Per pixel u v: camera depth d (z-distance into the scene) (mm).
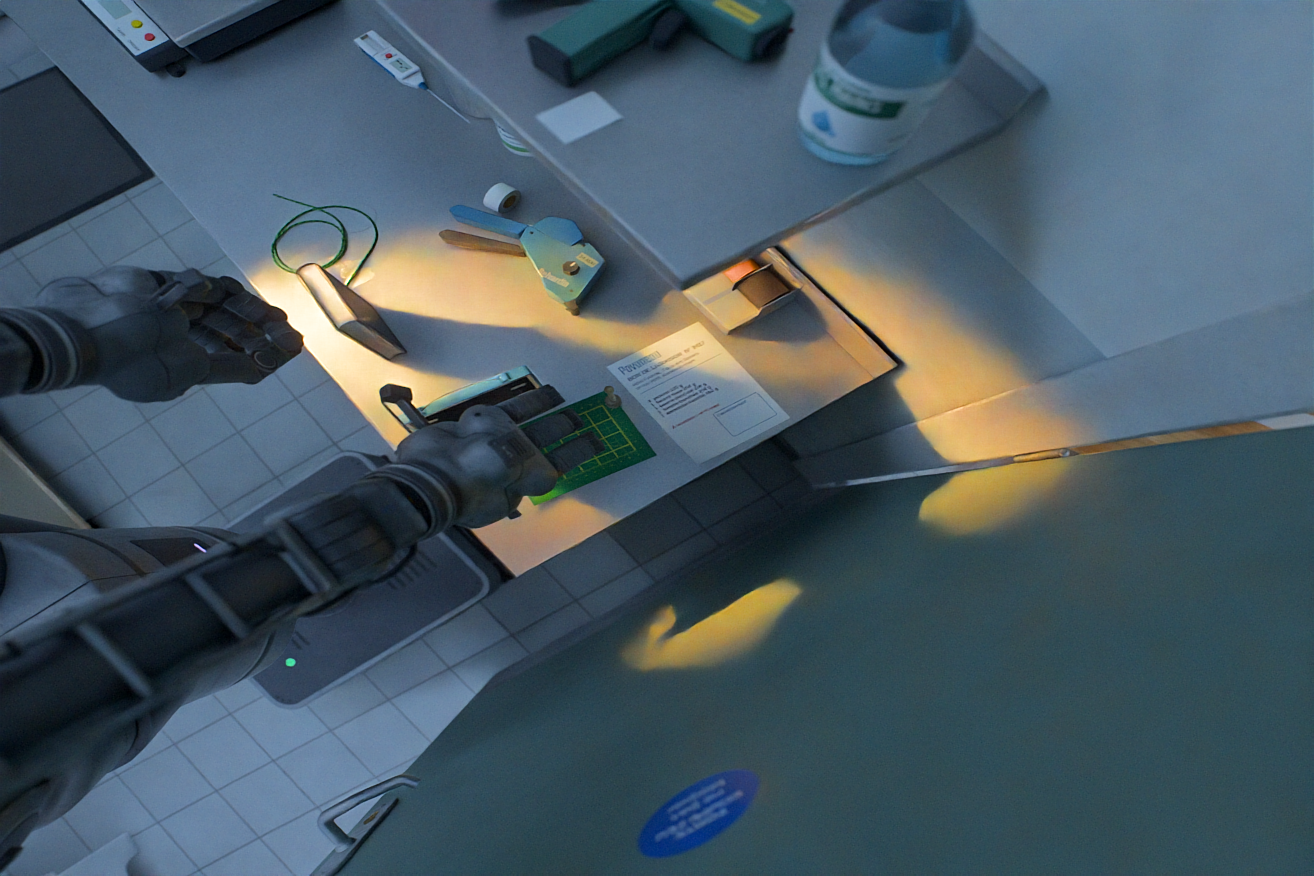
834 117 382
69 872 1556
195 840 1734
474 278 982
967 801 276
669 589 1537
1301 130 319
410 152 1005
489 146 1006
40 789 553
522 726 940
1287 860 179
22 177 1944
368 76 1022
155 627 333
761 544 1429
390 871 594
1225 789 209
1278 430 450
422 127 1010
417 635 1527
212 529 1079
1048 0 364
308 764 1760
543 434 660
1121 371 542
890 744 361
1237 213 373
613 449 951
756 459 1856
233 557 394
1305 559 299
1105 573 409
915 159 433
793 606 787
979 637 430
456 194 997
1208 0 310
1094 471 614
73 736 311
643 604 1530
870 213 681
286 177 1001
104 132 1961
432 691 1785
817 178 431
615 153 433
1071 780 252
